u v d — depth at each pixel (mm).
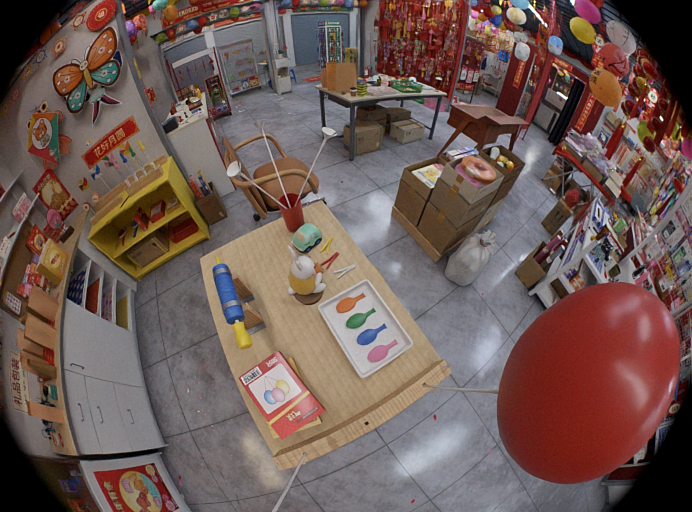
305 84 4507
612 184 1124
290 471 872
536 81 2021
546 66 1522
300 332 610
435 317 1402
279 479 832
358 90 1712
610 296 56
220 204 1799
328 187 2114
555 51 954
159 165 1158
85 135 665
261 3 2123
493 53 4138
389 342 586
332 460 924
